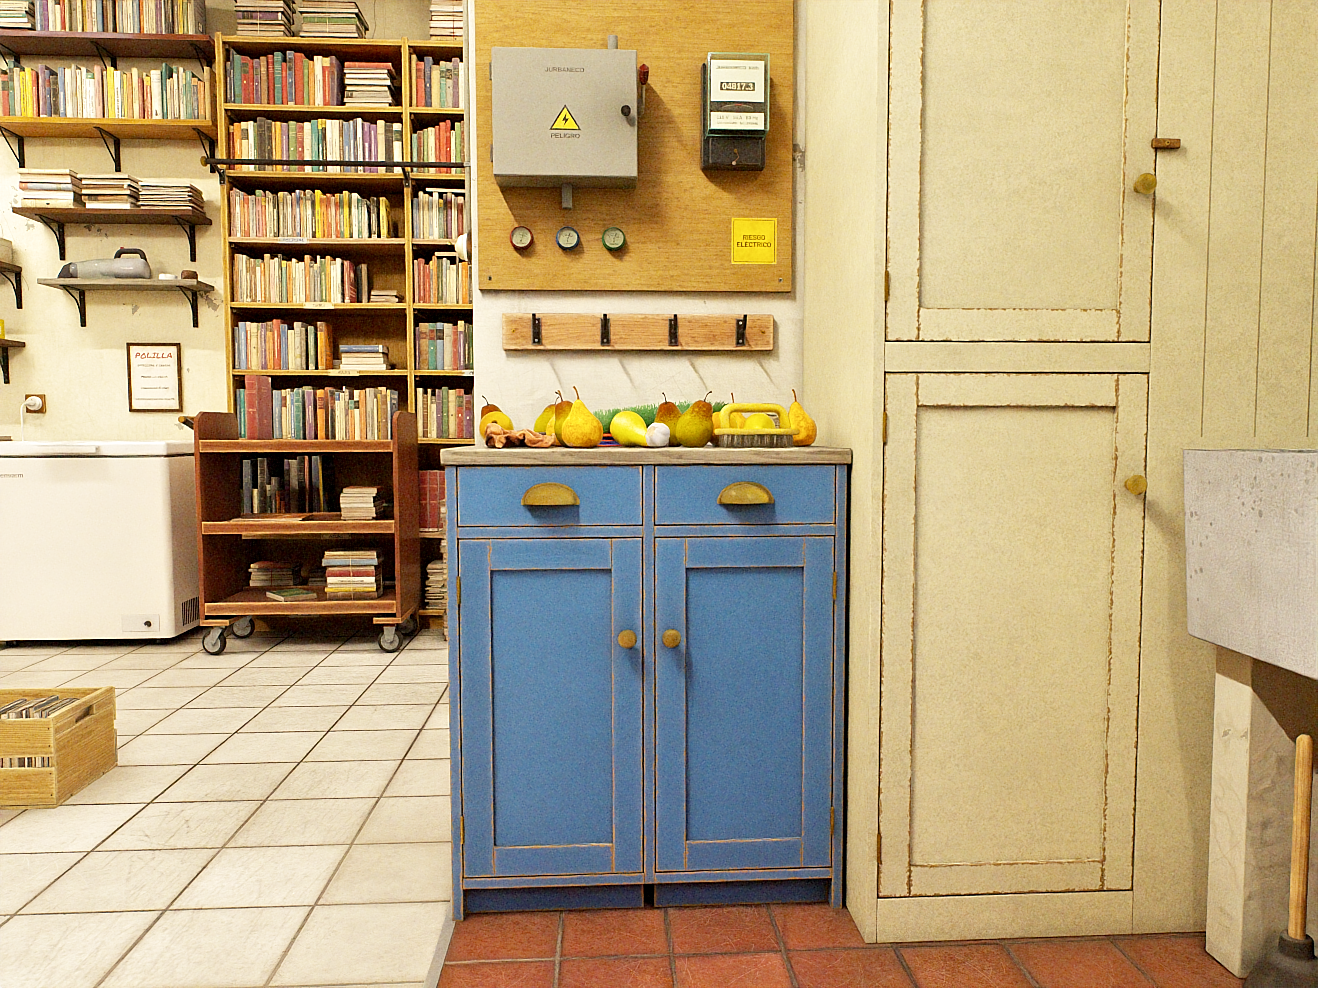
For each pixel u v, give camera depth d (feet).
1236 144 5.606
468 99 7.312
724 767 6.127
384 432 13.190
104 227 15.185
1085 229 5.611
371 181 14.619
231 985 5.365
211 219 15.278
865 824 5.772
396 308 14.583
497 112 6.846
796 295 7.455
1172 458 5.708
